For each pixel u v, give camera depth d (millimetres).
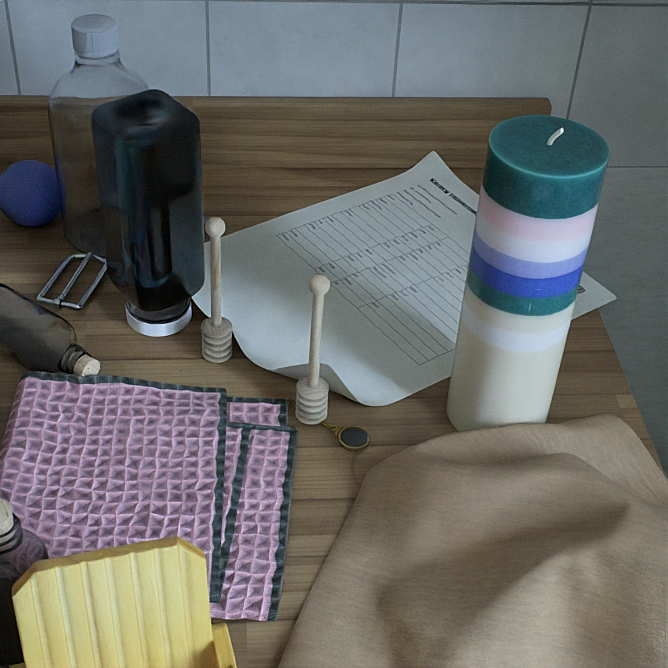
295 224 872
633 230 1028
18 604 504
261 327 775
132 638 530
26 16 848
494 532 610
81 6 847
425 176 932
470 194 916
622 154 973
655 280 1069
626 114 947
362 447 690
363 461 685
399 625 583
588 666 571
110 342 757
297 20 868
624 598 562
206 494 644
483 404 681
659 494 674
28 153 905
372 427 708
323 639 580
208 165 925
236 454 673
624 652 561
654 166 984
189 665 547
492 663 558
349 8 865
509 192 587
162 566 518
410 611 586
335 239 859
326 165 935
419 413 720
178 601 529
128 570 514
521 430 677
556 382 749
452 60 901
